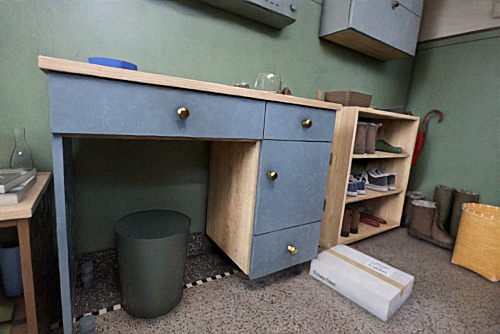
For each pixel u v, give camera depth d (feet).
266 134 2.703
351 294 3.215
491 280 3.883
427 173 6.434
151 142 3.358
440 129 6.168
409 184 6.363
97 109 1.820
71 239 2.352
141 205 3.437
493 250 3.844
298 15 4.293
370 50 5.145
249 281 3.471
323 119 3.149
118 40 2.940
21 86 2.553
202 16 3.417
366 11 4.204
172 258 2.660
